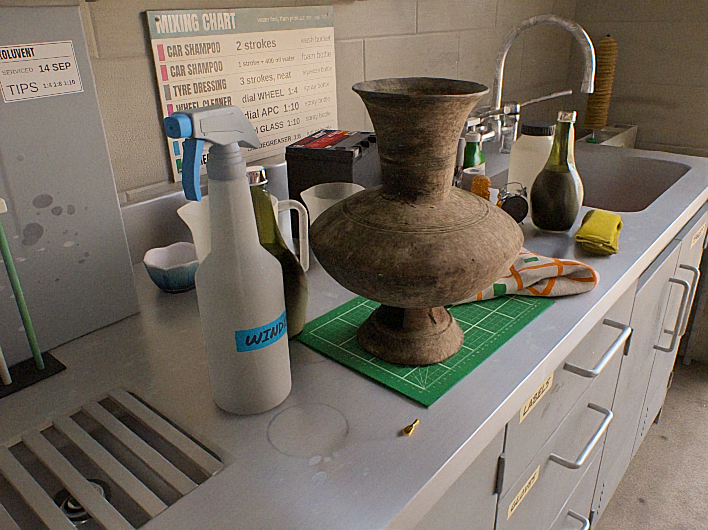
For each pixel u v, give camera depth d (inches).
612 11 78.58
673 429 72.85
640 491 63.71
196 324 29.56
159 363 26.34
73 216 26.68
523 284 31.02
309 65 44.78
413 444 21.12
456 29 59.73
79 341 28.25
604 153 61.99
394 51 52.84
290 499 18.86
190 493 19.18
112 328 29.36
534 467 31.76
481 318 29.29
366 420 22.40
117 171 35.22
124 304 29.93
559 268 31.26
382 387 24.33
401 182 23.31
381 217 23.04
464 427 21.92
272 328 21.71
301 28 43.19
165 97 36.10
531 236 39.89
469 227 22.71
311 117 46.41
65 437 22.23
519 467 29.49
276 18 41.16
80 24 24.76
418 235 22.07
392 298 22.65
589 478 45.46
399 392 23.90
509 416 24.38
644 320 46.18
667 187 58.81
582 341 32.74
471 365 25.47
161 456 20.84
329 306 31.07
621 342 33.08
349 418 22.53
